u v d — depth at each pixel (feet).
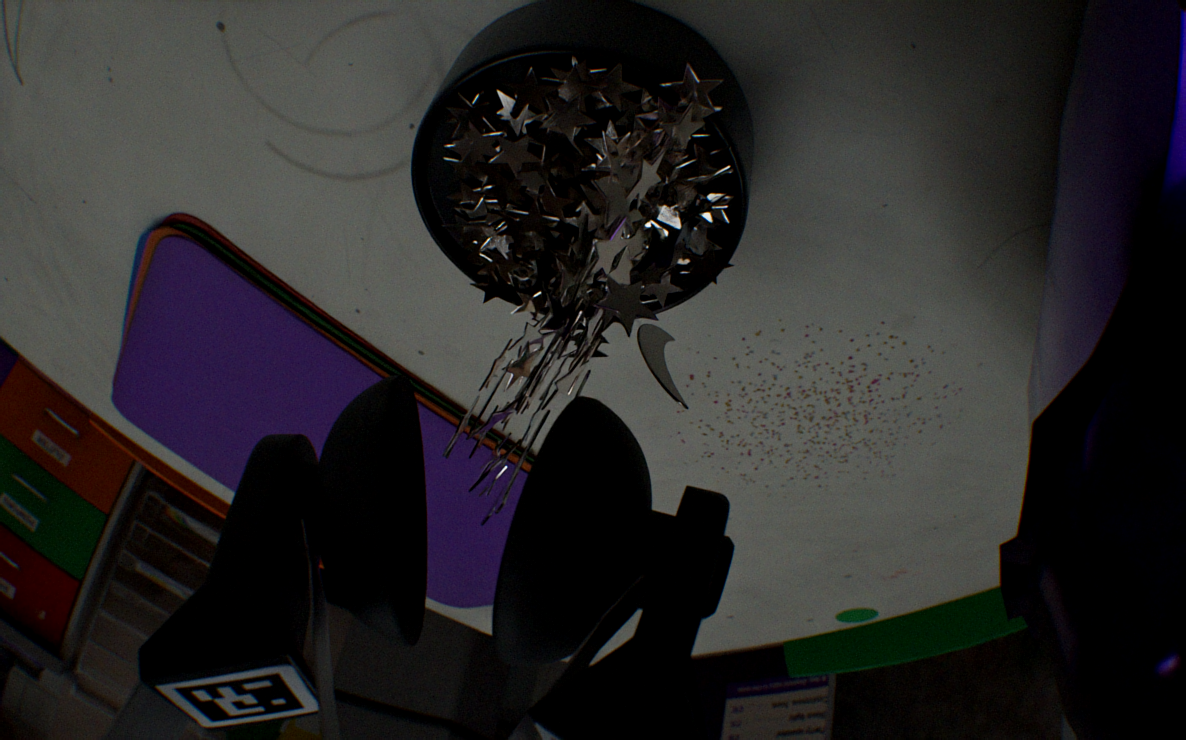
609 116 0.436
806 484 0.904
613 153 0.382
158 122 0.582
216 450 1.150
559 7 0.426
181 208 0.686
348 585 0.245
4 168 0.658
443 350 0.811
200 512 6.030
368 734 4.434
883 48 0.417
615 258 0.513
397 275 0.720
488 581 1.366
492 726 5.234
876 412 0.753
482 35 0.454
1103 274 0.169
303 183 0.633
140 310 0.827
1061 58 0.360
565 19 0.410
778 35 0.434
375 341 0.822
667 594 0.224
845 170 0.515
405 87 0.529
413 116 0.553
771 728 5.878
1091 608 0.187
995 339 0.618
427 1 0.459
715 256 0.514
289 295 0.774
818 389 0.741
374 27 0.482
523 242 0.521
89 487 3.776
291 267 0.739
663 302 0.538
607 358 0.767
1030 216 0.489
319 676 0.209
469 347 0.797
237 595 0.206
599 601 0.250
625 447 0.273
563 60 0.406
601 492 0.249
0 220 0.759
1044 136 0.422
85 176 0.659
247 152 0.607
